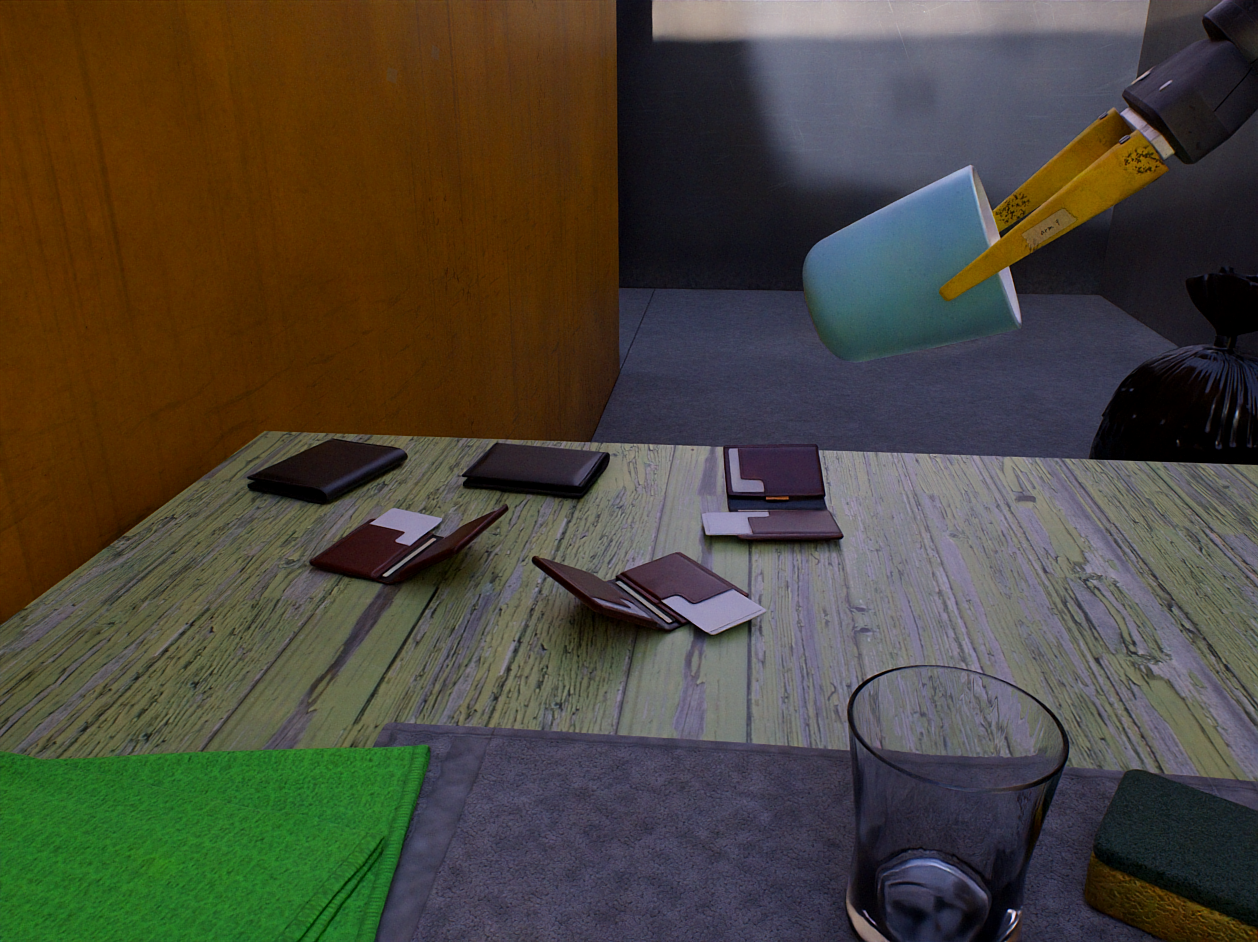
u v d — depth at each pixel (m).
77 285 0.790
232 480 0.891
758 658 0.621
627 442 3.535
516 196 2.279
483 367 2.036
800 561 0.742
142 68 0.866
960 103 5.452
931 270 0.492
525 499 0.850
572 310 3.086
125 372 0.854
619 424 3.713
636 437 3.582
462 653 0.627
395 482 0.885
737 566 0.735
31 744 0.547
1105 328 5.019
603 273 3.745
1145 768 0.525
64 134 0.771
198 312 0.964
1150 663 0.616
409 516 0.802
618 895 0.439
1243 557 0.747
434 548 0.718
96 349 0.815
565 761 0.523
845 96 5.497
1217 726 0.558
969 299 0.492
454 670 0.610
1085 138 0.532
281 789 0.496
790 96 5.524
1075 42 5.296
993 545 0.766
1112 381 4.188
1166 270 4.844
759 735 0.550
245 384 1.059
